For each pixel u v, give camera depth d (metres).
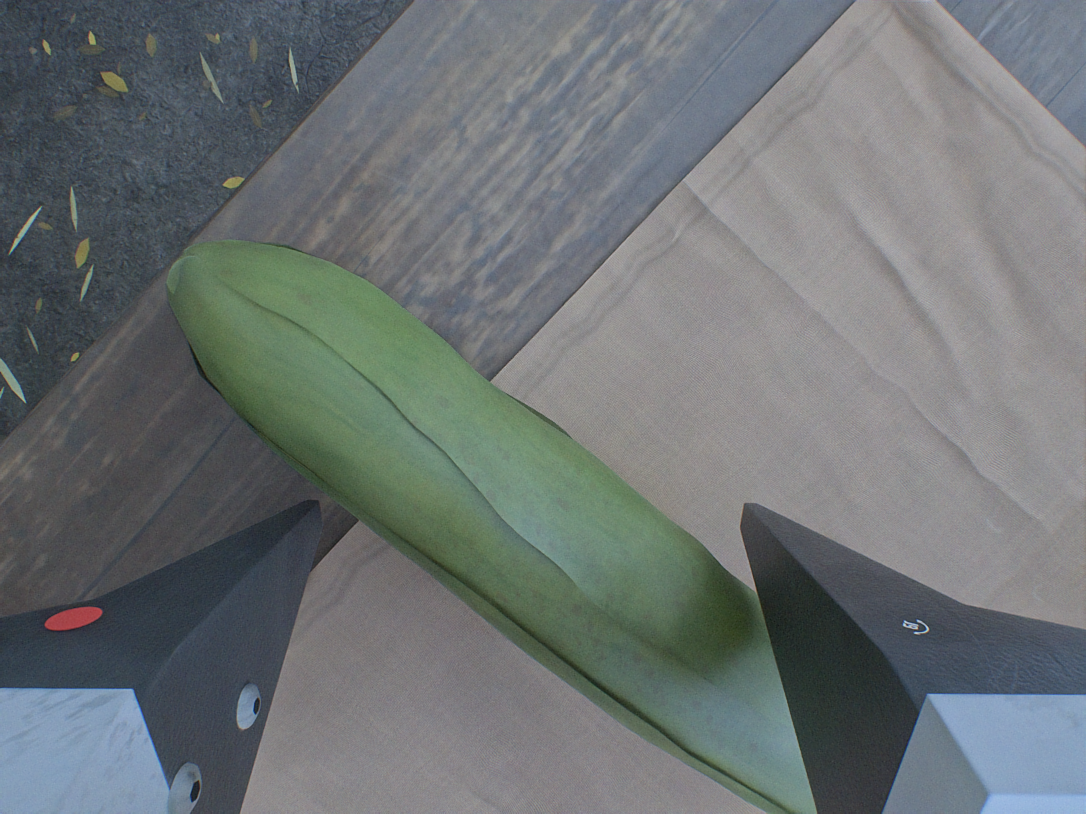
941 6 0.142
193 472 0.148
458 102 0.144
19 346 1.051
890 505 0.145
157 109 1.036
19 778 0.062
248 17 1.030
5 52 1.035
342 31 1.029
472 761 0.148
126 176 1.040
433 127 0.145
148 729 0.074
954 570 0.146
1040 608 0.146
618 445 0.146
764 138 0.143
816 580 0.098
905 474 0.145
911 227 0.144
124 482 0.148
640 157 0.144
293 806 0.149
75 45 1.033
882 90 0.143
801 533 0.116
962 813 0.065
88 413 0.147
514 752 0.148
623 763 0.148
